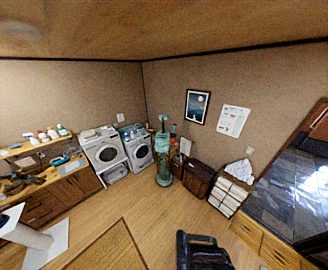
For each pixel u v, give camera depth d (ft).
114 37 2.021
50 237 5.226
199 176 6.025
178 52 4.177
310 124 10.057
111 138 6.473
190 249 3.239
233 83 4.026
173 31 1.789
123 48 3.080
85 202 6.886
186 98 5.778
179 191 7.344
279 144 3.747
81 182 6.310
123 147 8.098
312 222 5.725
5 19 1.226
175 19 1.353
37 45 2.447
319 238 4.147
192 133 6.561
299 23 1.606
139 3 1.003
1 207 4.381
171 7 1.084
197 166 6.642
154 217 6.094
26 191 4.787
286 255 4.758
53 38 1.972
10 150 4.638
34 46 2.532
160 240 5.271
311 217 5.911
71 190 6.090
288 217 5.940
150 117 9.497
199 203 6.663
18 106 4.623
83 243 5.250
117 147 6.801
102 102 6.793
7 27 1.271
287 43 2.798
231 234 5.393
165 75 6.312
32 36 1.417
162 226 5.737
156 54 4.564
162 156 5.966
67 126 6.056
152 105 8.529
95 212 6.385
